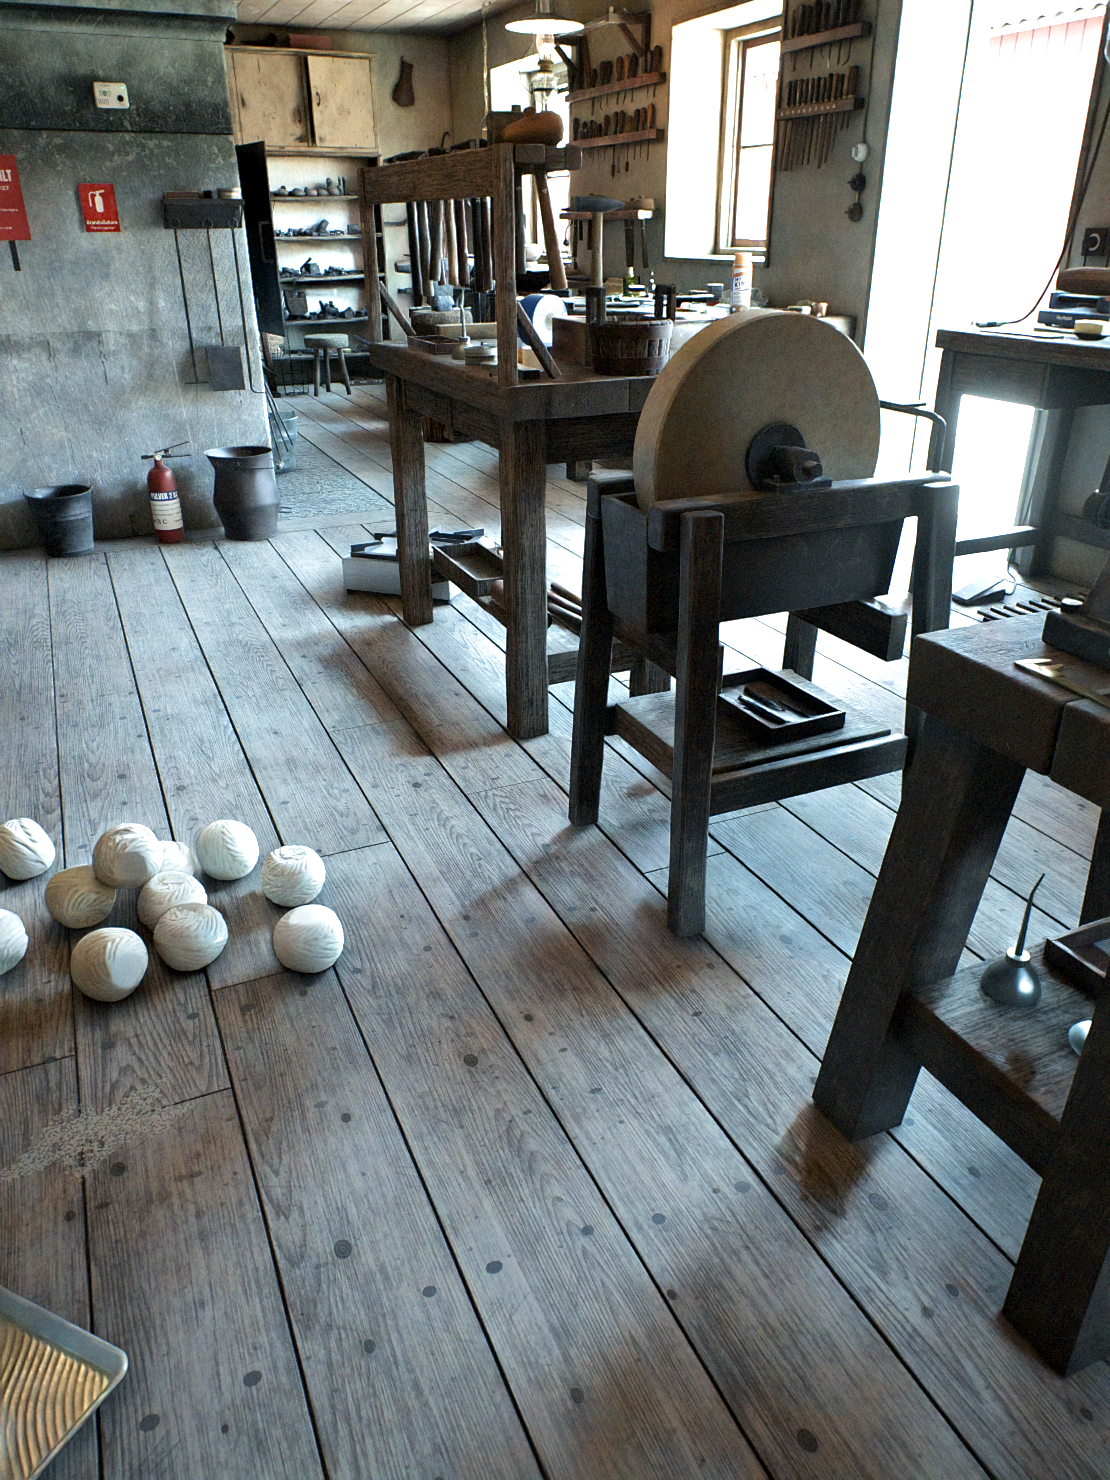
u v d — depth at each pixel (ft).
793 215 15.825
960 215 14.699
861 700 9.410
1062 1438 3.691
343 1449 3.669
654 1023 5.617
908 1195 4.616
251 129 24.798
